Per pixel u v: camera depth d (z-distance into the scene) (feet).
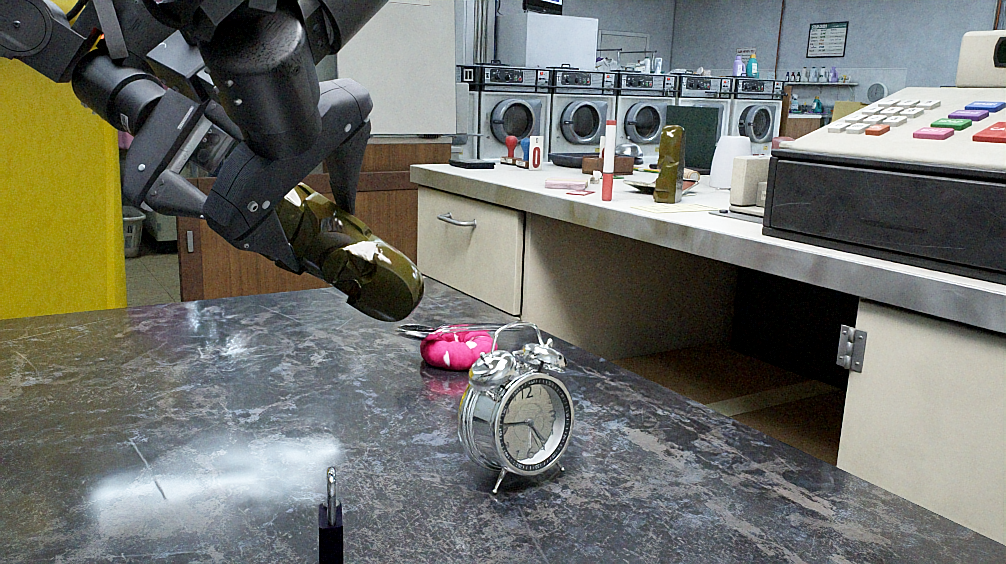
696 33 45.464
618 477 2.723
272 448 2.854
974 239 2.838
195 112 2.228
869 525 2.474
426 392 3.422
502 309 5.461
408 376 3.604
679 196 4.669
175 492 2.531
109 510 2.415
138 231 16.843
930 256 2.980
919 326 2.971
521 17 23.317
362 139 1.877
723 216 4.174
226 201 1.633
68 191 6.707
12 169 5.918
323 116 1.683
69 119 6.670
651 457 2.881
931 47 34.375
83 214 6.970
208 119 2.232
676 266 5.930
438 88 9.881
